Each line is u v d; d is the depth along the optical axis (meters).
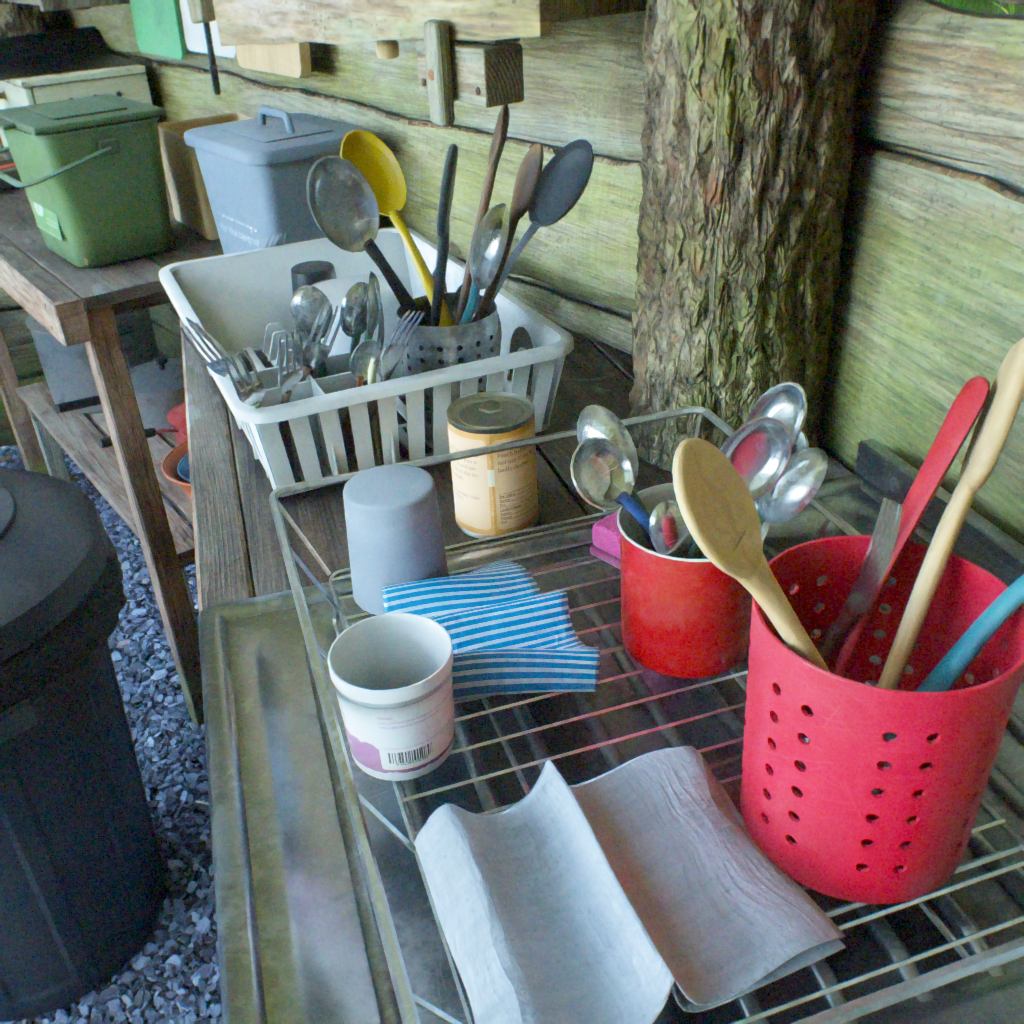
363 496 0.685
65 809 1.354
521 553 0.817
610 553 0.753
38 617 1.187
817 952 0.472
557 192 0.993
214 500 0.972
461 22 0.872
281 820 0.595
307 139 1.445
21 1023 1.488
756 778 0.505
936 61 0.765
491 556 0.813
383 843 0.586
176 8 1.893
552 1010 0.437
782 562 0.511
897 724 0.427
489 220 0.886
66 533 1.286
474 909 0.478
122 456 1.698
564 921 0.488
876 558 0.508
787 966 0.466
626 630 0.657
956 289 0.793
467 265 1.004
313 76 1.649
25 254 1.746
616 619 0.756
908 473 0.836
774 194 0.823
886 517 0.505
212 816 0.595
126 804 1.489
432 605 0.700
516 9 0.809
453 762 0.639
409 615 0.594
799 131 0.799
